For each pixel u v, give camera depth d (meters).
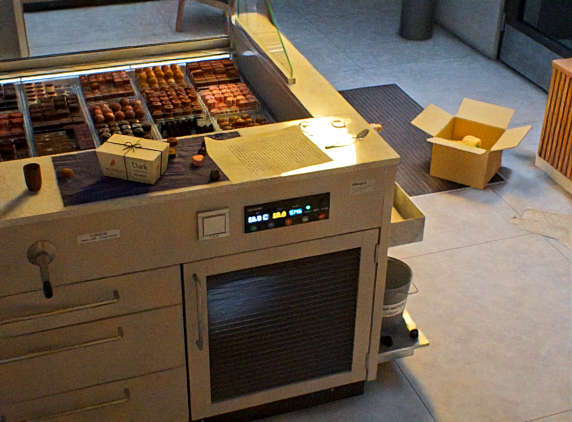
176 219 2.079
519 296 3.143
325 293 2.365
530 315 3.050
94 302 2.081
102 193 2.012
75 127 2.505
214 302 2.260
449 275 3.248
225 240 2.159
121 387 2.292
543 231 3.511
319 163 2.152
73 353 2.182
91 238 2.027
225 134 2.278
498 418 2.622
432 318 3.028
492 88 4.745
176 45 3.020
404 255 3.357
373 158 2.180
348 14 5.758
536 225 3.549
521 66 4.868
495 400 2.687
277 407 2.603
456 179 3.841
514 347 2.902
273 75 2.670
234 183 2.061
